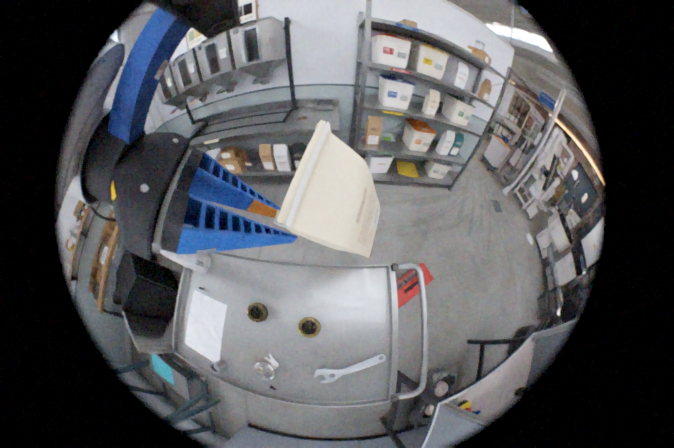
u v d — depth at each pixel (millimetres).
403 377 495
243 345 299
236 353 276
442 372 529
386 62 842
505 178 2096
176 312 293
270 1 515
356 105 1463
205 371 187
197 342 261
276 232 144
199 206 85
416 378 599
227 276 435
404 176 1799
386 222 1553
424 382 183
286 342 325
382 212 1627
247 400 435
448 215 1591
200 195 112
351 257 1340
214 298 380
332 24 793
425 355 245
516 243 1229
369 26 577
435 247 1360
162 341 411
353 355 303
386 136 1655
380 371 261
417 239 1426
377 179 1787
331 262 1314
